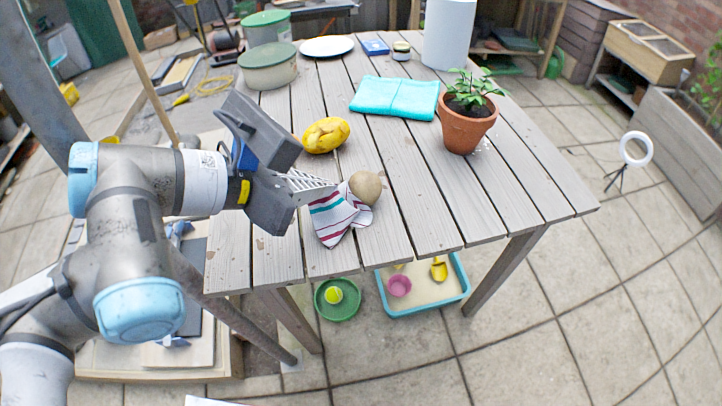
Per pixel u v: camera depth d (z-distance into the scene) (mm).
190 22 3093
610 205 1374
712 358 737
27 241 1210
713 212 1224
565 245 1228
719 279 992
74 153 153
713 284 982
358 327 1034
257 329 621
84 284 130
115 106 2192
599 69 2164
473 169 525
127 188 171
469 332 1010
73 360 131
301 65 800
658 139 1544
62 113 163
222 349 858
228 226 448
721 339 779
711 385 659
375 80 698
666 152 1494
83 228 1160
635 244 1204
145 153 200
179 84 2079
